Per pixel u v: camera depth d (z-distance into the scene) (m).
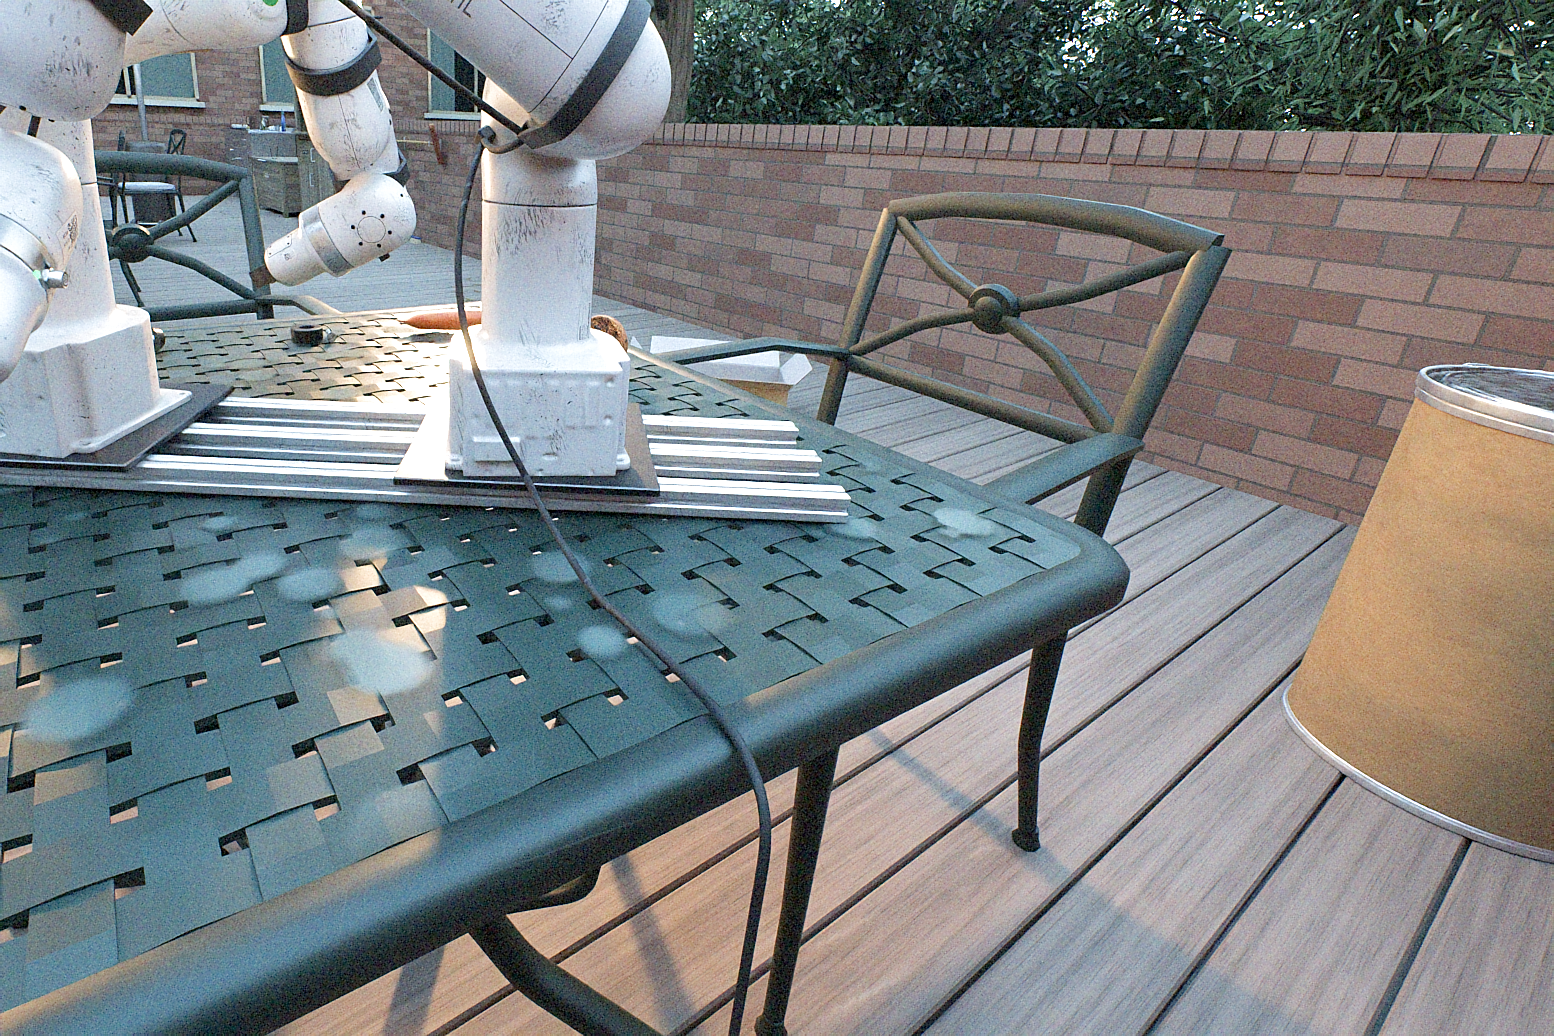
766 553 0.498
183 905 0.260
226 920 0.255
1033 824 1.138
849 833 1.172
